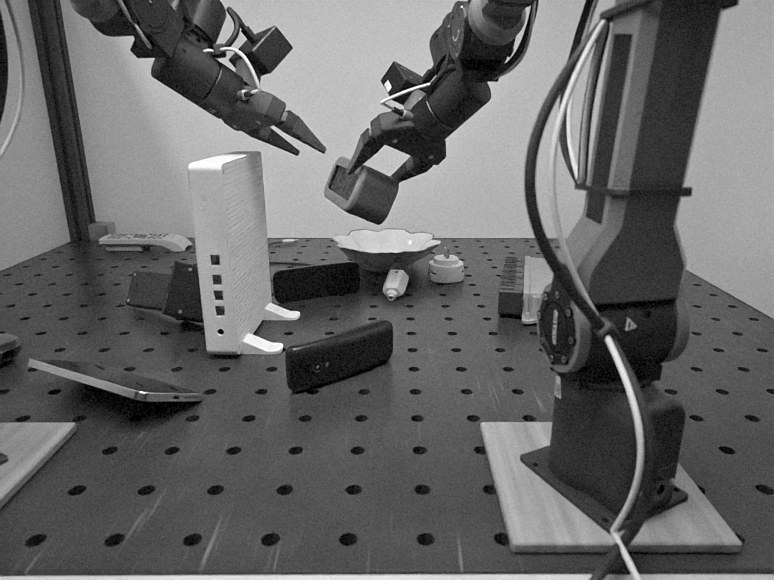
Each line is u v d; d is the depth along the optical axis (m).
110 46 1.124
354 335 0.600
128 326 0.749
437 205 1.224
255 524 0.397
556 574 0.360
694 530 0.381
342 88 1.151
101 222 1.217
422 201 1.221
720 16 0.316
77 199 1.175
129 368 0.634
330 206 1.223
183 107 1.160
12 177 1.021
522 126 1.176
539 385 0.595
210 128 1.173
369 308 0.817
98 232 1.199
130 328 0.742
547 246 0.344
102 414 0.537
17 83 1.035
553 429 0.428
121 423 0.522
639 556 0.371
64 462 0.465
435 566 0.362
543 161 1.197
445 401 0.562
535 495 0.414
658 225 0.356
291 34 1.120
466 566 0.362
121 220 1.230
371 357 0.621
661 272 0.370
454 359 0.655
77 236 1.202
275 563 0.364
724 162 0.897
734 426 0.521
